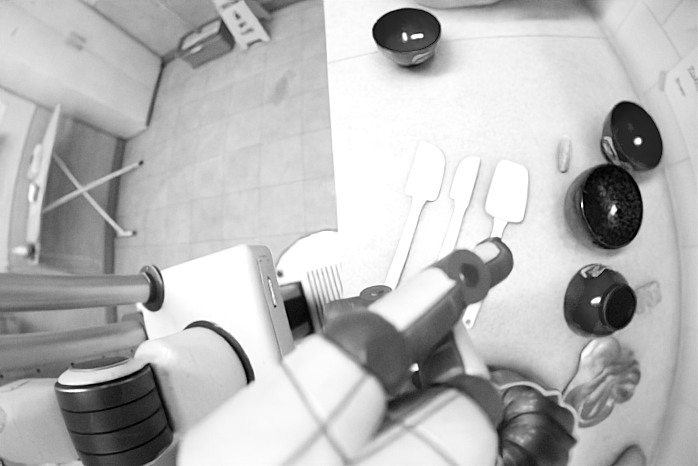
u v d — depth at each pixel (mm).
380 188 410
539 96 360
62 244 1426
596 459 213
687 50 153
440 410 55
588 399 229
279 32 1772
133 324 385
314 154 1490
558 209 329
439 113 403
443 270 93
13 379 133
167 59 2128
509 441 275
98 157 1832
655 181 275
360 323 72
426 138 403
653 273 256
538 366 297
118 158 2055
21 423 79
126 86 1722
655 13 185
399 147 412
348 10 494
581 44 344
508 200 342
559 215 327
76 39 1160
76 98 1337
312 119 1536
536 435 256
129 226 1900
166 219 1756
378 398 58
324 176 1451
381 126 426
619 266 282
